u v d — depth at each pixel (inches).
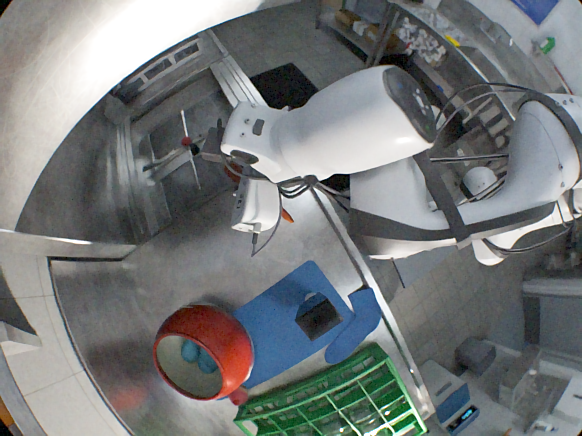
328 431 14.65
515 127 4.39
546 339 29.24
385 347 19.37
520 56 19.29
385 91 4.19
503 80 29.94
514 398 14.93
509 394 15.92
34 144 3.35
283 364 19.07
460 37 33.66
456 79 36.94
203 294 20.46
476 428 17.26
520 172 4.04
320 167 7.27
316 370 18.98
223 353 13.15
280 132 7.34
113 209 18.96
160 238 21.48
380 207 7.40
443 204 6.17
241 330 16.77
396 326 19.03
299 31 71.91
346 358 19.23
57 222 9.39
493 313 49.73
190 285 20.61
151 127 30.23
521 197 3.99
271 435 16.23
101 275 16.07
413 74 67.72
